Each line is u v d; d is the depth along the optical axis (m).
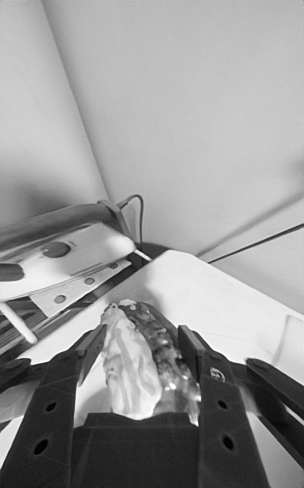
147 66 0.108
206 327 0.176
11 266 0.148
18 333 0.433
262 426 0.127
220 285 0.215
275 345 0.170
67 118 0.182
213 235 0.226
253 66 0.081
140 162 0.192
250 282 0.277
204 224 0.218
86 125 0.195
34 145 0.182
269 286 0.249
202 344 0.078
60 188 0.251
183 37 0.087
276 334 0.177
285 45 0.071
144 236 0.422
